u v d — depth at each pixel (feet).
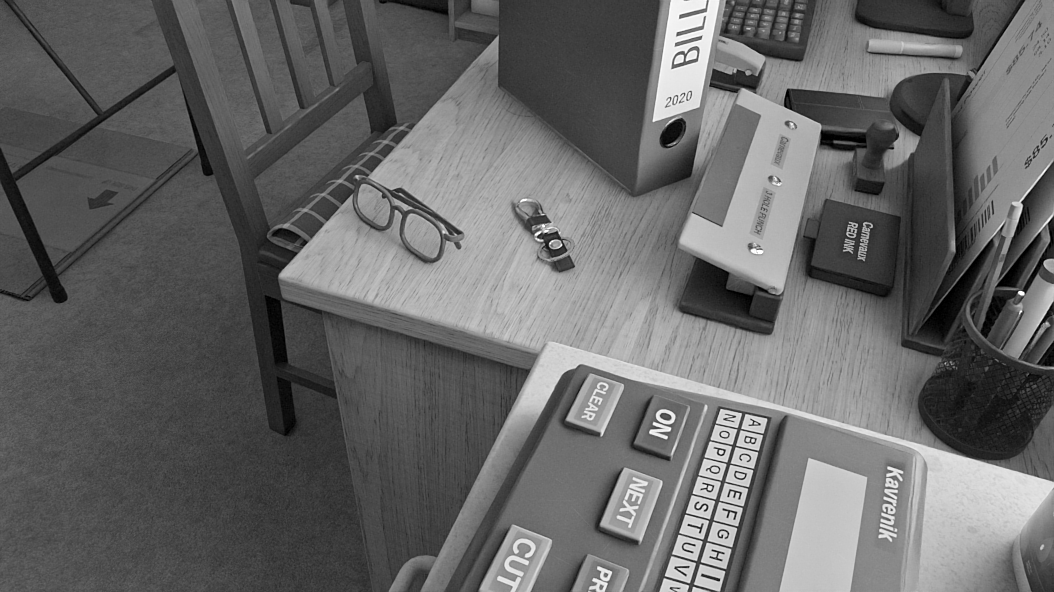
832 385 2.150
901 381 2.169
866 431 1.553
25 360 5.375
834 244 2.507
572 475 1.242
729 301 2.316
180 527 4.523
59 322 5.642
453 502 2.921
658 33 2.357
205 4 9.491
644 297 2.374
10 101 7.764
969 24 3.786
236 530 4.524
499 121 3.059
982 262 2.062
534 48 2.928
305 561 4.405
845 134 2.966
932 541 1.382
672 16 2.346
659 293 2.389
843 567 1.104
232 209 3.867
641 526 1.168
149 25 9.044
